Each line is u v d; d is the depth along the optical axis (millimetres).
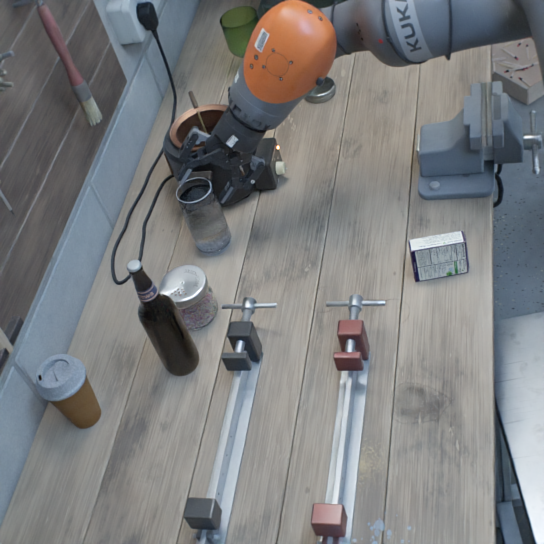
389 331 1341
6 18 1292
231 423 1259
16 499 1297
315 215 1552
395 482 1169
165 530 1204
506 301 2421
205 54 1993
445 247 1336
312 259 1481
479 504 1121
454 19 1188
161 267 1557
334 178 1607
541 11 1083
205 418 1315
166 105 1894
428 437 1203
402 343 1319
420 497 1146
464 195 1485
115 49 1696
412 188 1539
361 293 1405
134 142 1767
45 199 1383
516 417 1365
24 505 1287
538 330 1463
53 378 1288
